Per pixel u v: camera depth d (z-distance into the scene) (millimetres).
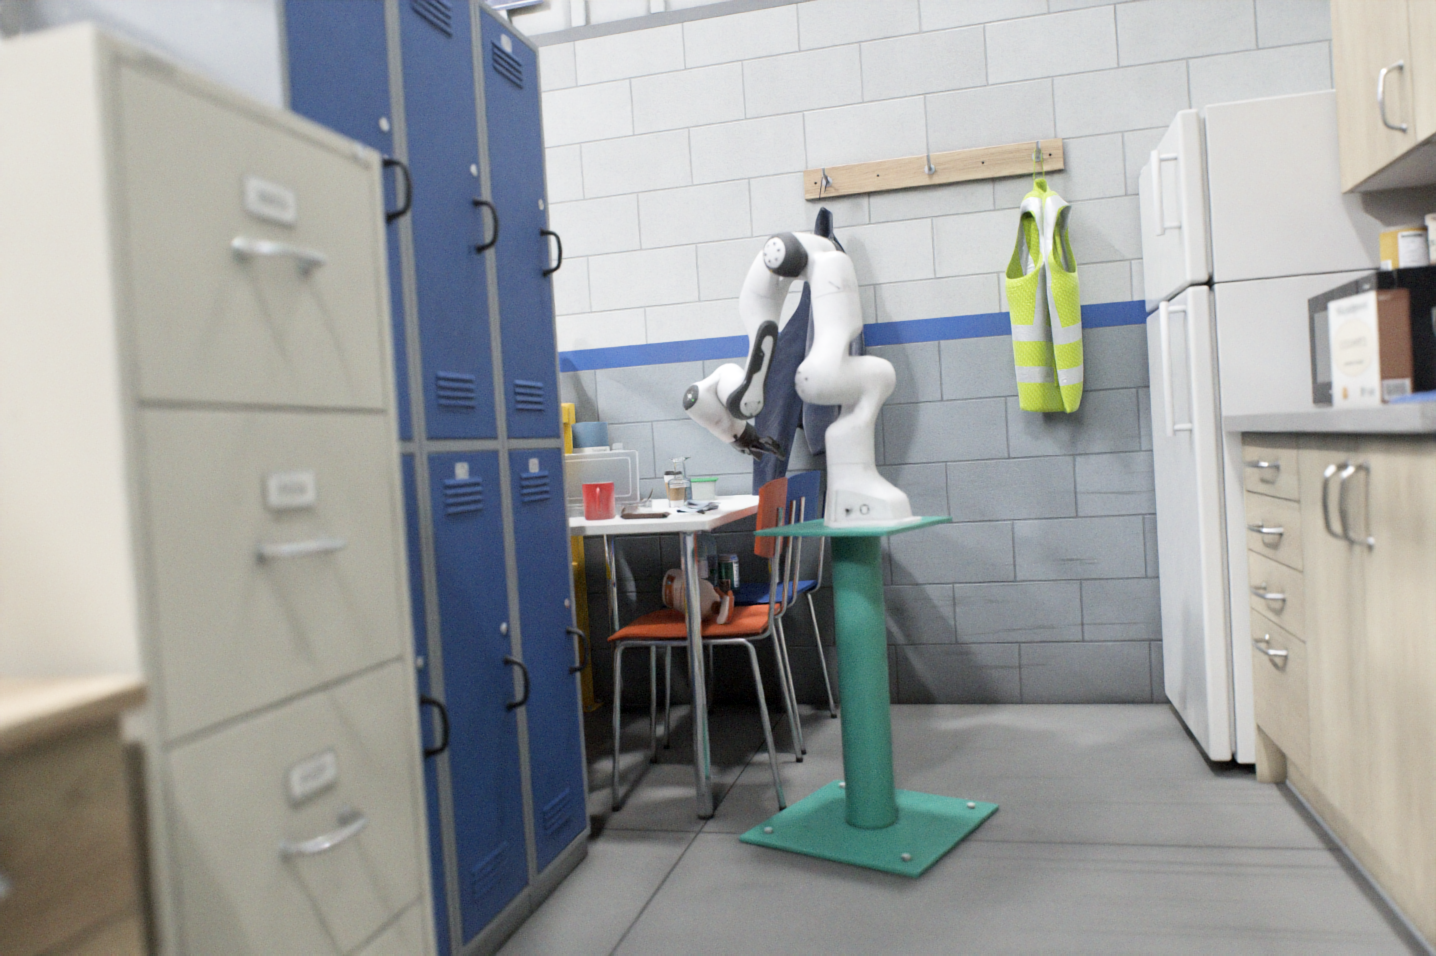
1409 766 1584
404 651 1356
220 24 1453
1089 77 3302
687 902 2084
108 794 865
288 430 1151
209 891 996
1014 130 3365
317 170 1227
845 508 2345
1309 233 2505
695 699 2538
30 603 957
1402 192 2450
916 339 3470
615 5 3715
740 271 3610
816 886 2122
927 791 2649
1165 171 2779
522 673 1995
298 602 1152
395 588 1342
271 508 1115
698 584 2544
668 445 3701
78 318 930
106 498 930
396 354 1688
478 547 1924
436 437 1797
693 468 3681
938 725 3247
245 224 1100
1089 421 3345
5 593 964
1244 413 2558
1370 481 1690
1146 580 3321
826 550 3575
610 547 3643
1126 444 3320
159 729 949
